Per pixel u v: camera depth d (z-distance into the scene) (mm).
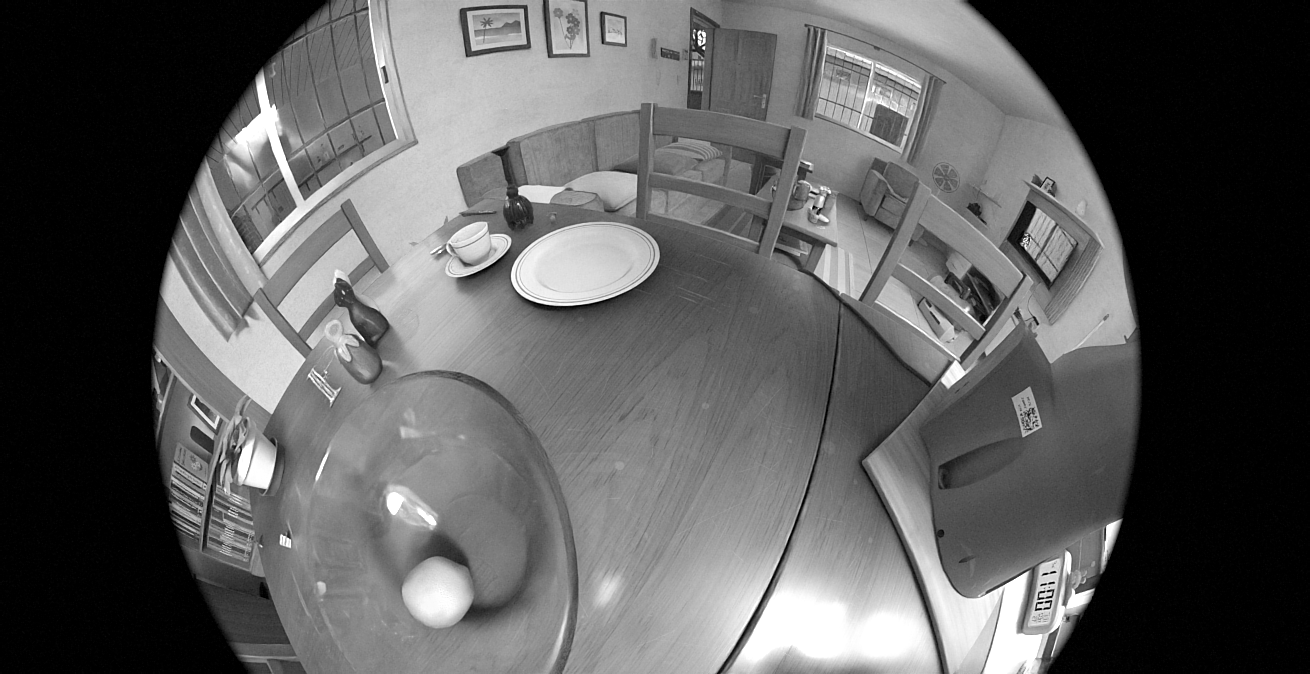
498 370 255
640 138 553
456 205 1073
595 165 1344
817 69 1542
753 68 1882
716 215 1966
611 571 165
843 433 216
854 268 1676
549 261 344
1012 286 236
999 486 91
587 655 129
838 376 249
